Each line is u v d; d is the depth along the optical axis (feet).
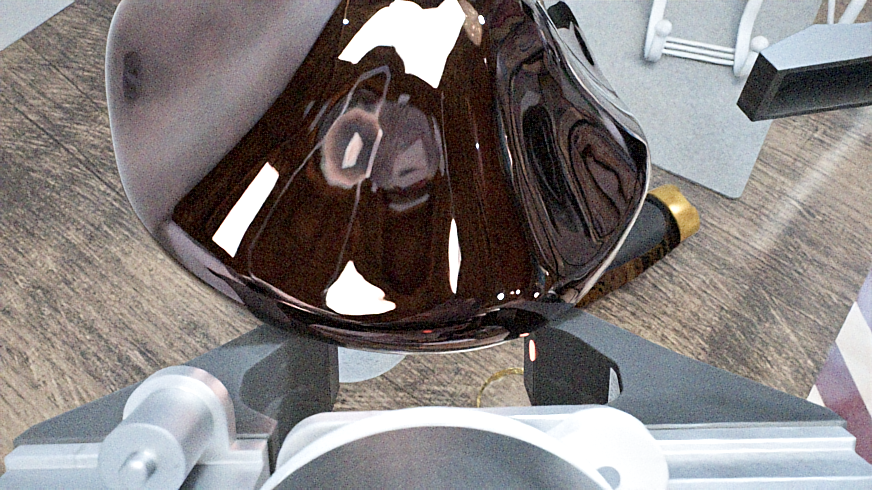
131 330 1.861
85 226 2.017
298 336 0.514
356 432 0.258
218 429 0.338
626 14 2.471
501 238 0.491
